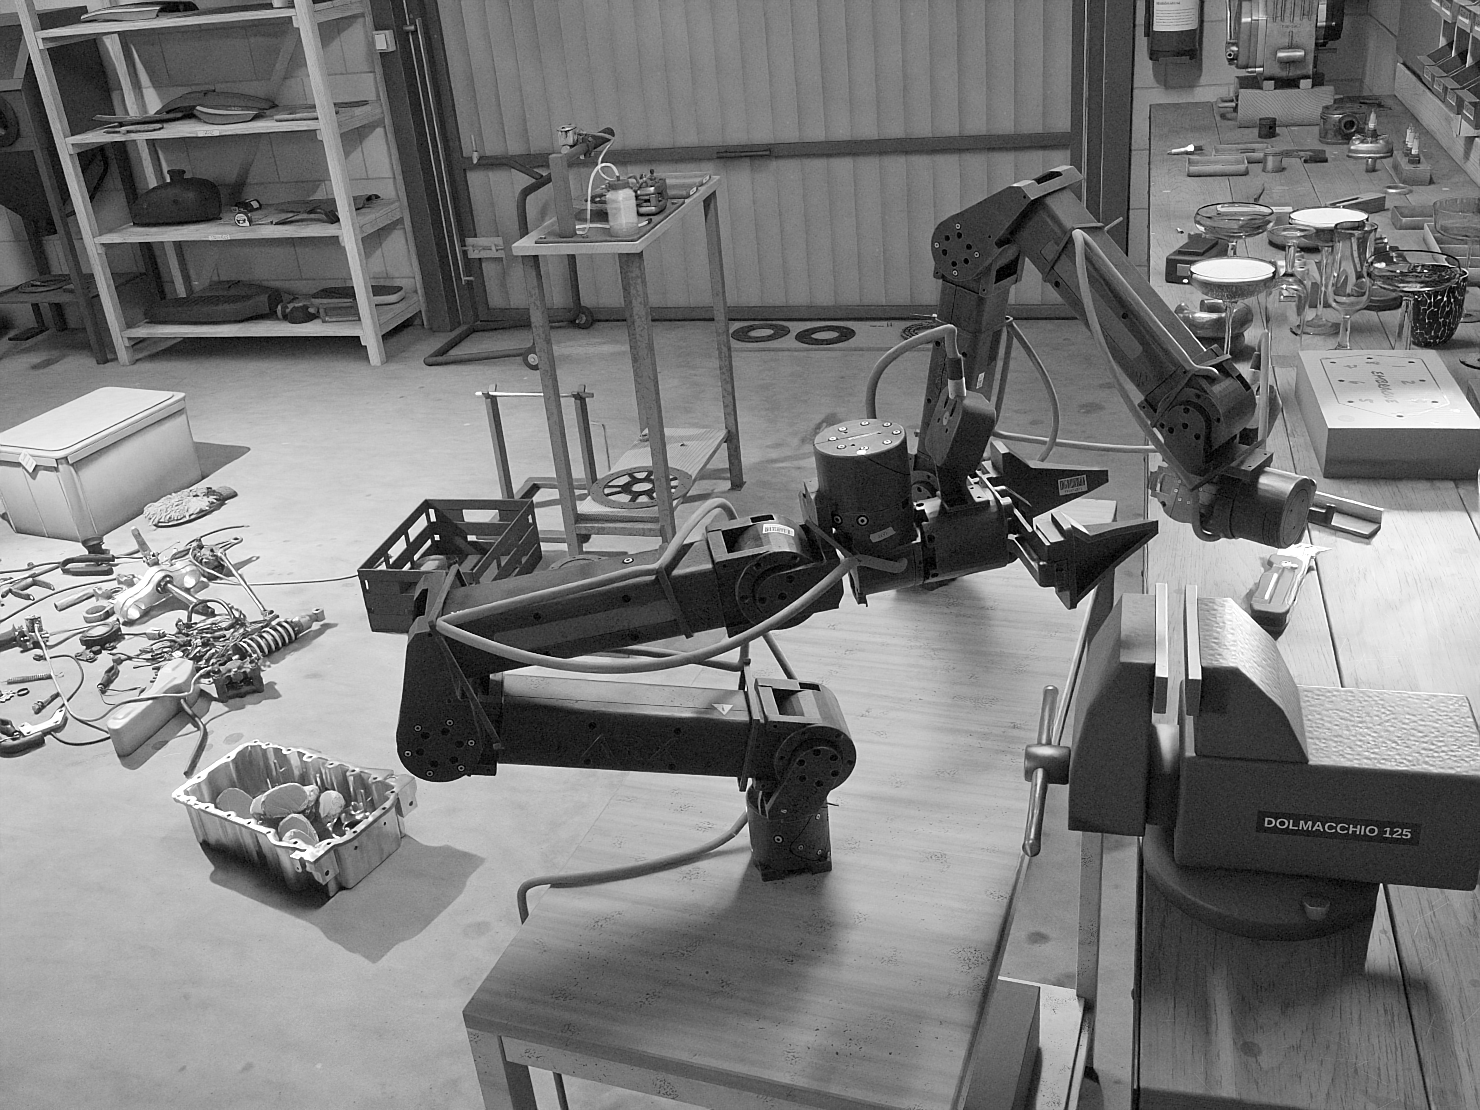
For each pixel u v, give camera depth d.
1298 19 3.282
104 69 5.499
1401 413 1.525
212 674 3.059
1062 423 4.096
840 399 4.441
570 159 3.014
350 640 3.283
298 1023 2.165
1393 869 0.895
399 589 3.238
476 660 0.920
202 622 3.426
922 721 1.202
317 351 5.449
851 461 0.890
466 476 4.139
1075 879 2.306
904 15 4.673
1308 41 3.298
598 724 0.954
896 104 4.813
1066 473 1.000
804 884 1.025
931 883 1.013
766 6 4.776
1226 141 3.288
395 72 5.078
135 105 5.483
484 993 0.952
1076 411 4.172
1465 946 0.888
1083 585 0.912
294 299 5.659
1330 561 1.363
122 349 5.487
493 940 2.300
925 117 4.807
